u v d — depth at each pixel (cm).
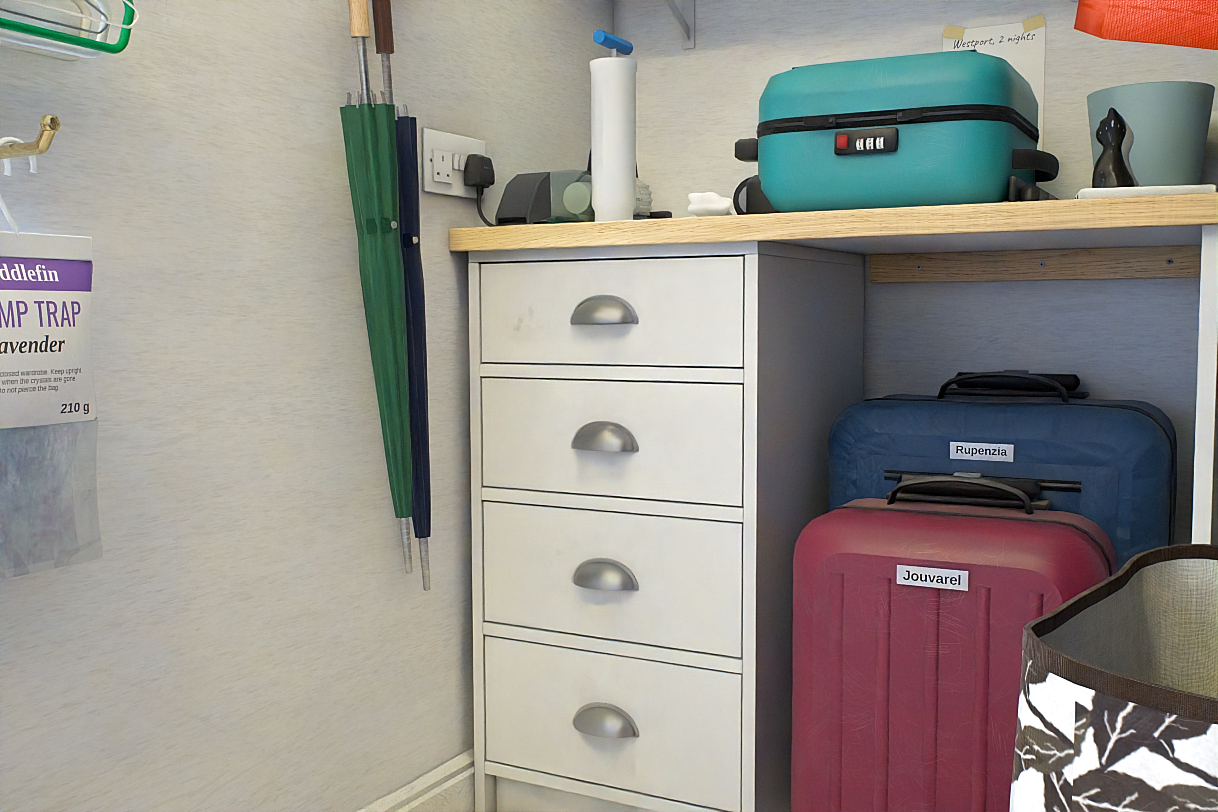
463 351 171.6
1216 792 56.1
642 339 156.5
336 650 149.8
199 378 129.0
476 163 168.4
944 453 156.6
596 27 202.4
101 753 119.5
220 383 131.6
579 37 197.6
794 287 159.7
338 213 147.5
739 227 146.2
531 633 167.9
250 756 137.4
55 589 114.3
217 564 132.1
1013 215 130.7
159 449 124.6
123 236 119.8
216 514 131.7
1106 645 76.2
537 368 164.5
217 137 130.1
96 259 117.1
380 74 153.6
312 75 142.7
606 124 155.4
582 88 199.0
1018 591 130.8
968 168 141.7
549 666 167.0
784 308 156.6
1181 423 168.8
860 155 147.5
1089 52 171.3
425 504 158.5
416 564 163.6
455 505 171.2
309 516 144.7
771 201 155.3
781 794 161.8
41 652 113.2
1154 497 145.7
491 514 170.0
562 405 163.1
